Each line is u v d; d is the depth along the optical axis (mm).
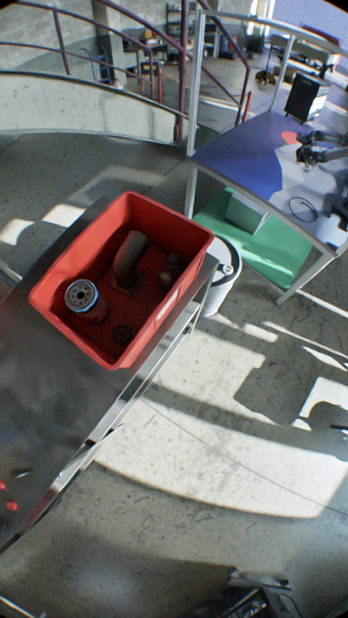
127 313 803
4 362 747
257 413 1698
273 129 1483
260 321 1924
